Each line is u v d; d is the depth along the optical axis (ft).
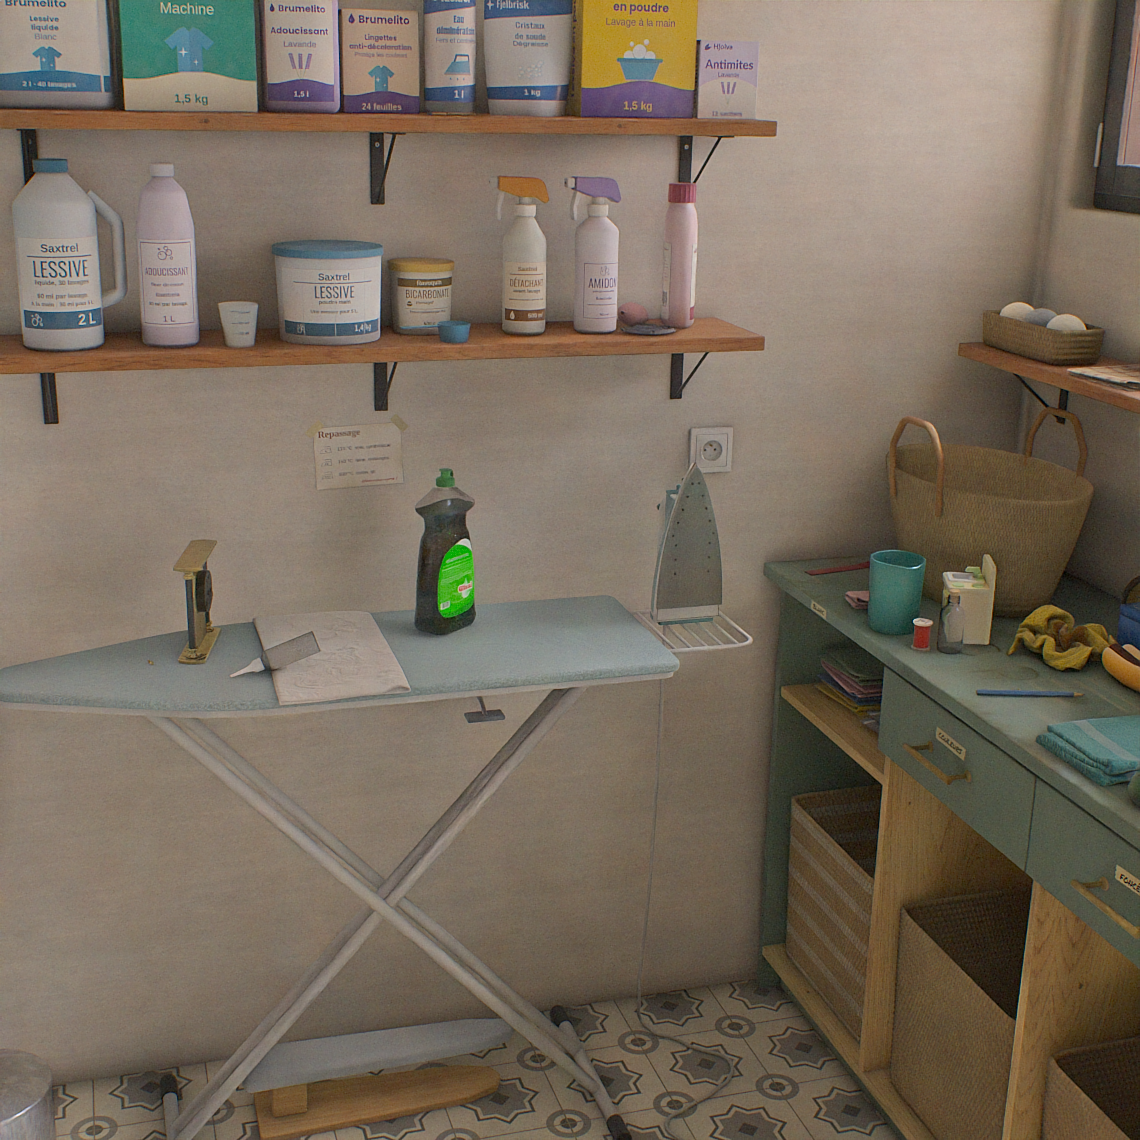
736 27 8.701
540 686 8.054
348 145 8.283
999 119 9.323
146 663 8.044
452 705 9.408
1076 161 9.369
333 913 9.585
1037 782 7.049
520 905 9.953
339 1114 9.092
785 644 9.807
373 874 8.909
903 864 8.763
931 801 8.692
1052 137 9.451
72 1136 8.938
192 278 7.732
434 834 8.804
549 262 8.784
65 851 8.972
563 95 8.117
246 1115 9.149
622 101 8.163
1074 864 6.819
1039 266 9.678
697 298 9.101
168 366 7.642
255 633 8.506
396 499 8.930
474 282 8.693
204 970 9.445
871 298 9.423
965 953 8.962
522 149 8.555
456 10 7.830
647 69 8.154
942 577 8.520
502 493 9.105
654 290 9.011
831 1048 9.863
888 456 9.349
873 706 9.447
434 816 9.591
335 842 8.780
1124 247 8.908
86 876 9.053
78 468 8.367
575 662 8.183
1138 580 8.563
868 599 8.895
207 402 8.462
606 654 8.305
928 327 9.591
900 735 8.249
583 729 9.714
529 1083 9.494
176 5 7.382
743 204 9.015
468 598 8.638
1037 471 9.300
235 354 7.719
